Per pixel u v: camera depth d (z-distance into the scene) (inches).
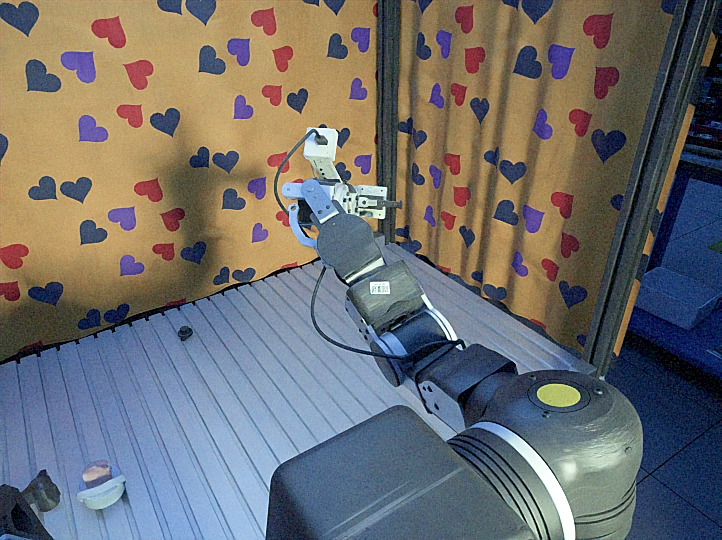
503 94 44.01
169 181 46.77
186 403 40.72
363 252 22.68
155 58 42.16
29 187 40.98
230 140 48.30
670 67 30.61
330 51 50.57
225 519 32.25
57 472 35.49
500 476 12.46
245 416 40.05
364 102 54.85
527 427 13.61
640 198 34.21
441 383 18.03
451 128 49.77
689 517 63.32
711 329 83.78
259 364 44.86
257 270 55.95
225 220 51.99
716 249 119.95
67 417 39.76
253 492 33.77
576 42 37.02
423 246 60.02
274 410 39.89
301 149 53.14
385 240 62.39
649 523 62.68
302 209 24.80
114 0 39.02
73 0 38.01
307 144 24.63
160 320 50.33
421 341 21.83
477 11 43.61
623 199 35.22
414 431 12.46
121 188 45.35
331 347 46.36
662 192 35.44
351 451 11.98
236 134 48.35
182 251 50.25
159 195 46.84
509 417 14.10
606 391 14.39
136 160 44.77
